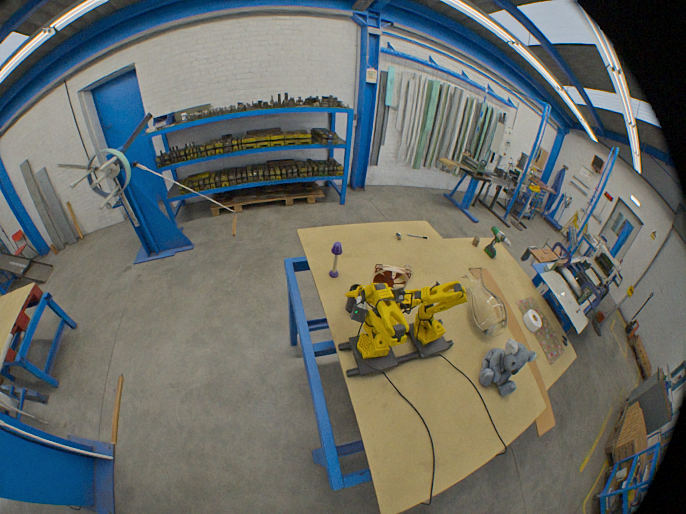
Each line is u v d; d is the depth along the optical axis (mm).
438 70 1877
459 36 1210
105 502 834
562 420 886
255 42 1665
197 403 1428
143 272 2317
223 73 1934
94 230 3149
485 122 2353
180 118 2115
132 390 1457
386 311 563
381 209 2981
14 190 1818
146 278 2250
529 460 819
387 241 1101
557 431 848
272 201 3153
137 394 1440
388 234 1140
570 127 1525
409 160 3173
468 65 1628
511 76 1416
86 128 1857
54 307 1532
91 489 847
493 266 1266
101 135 2210
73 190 2464
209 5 1050
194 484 1062
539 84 1156
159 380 1527
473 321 767
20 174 1729
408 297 658
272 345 1719
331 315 827
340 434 1279
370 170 3330
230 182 2547
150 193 2220
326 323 1627
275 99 2334
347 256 1029
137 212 1991
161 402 1416
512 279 1179
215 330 1815
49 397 1291
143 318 1905
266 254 2389
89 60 1050
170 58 1584
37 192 2073
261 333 1789
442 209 3091
